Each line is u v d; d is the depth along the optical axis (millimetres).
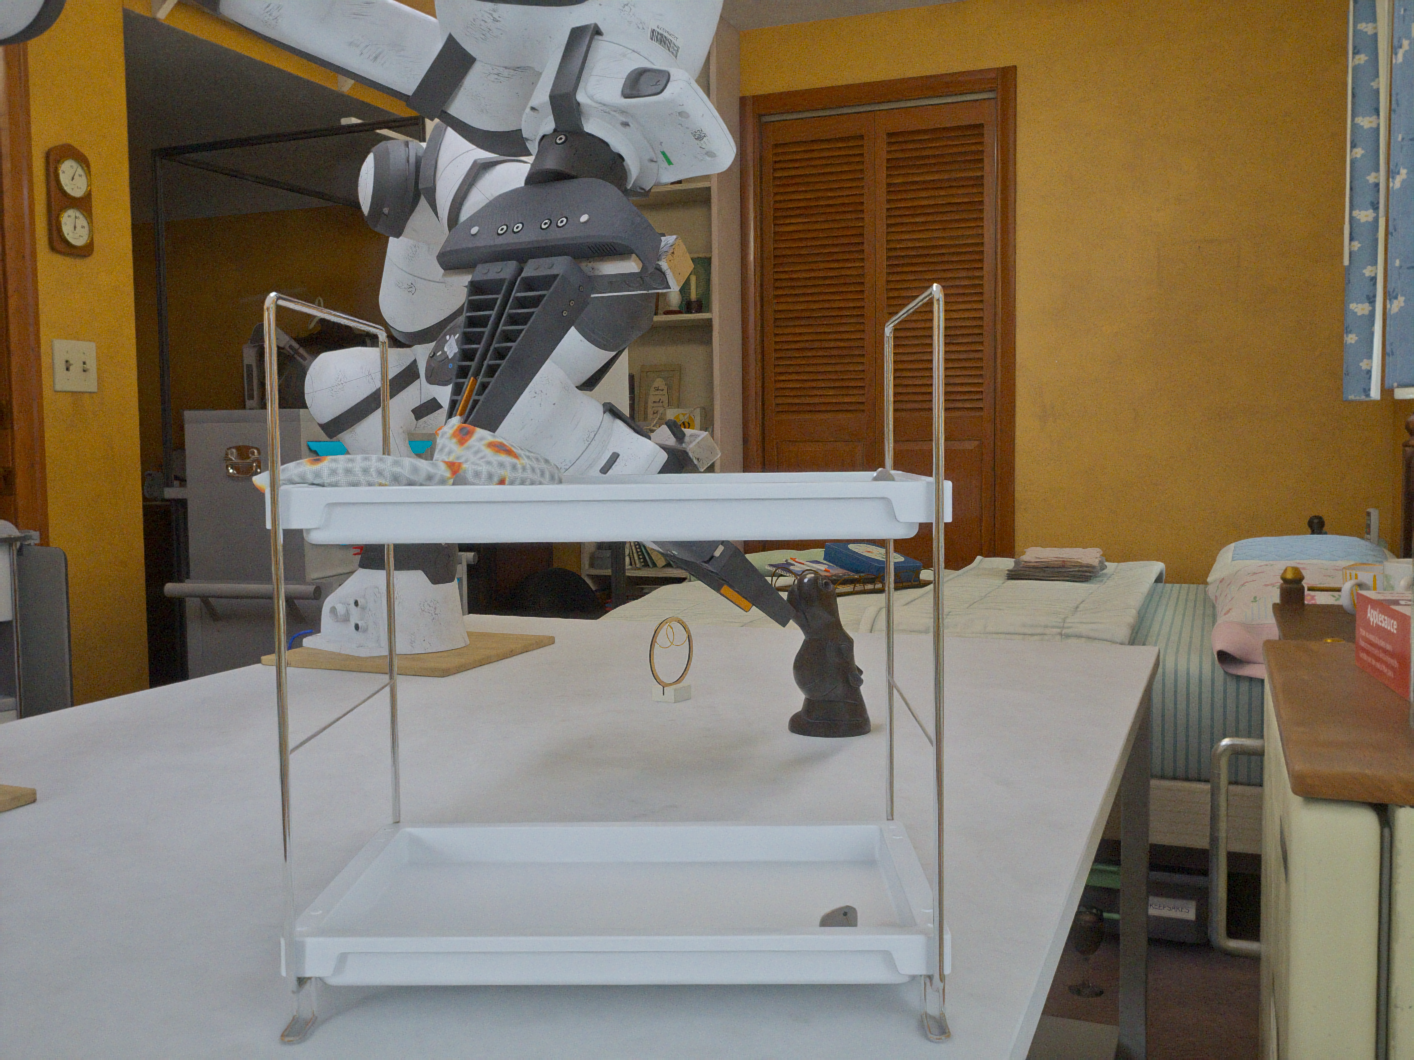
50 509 2816
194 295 5787
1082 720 1259
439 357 1024
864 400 5004
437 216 1312
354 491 588
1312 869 705
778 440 5142
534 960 606
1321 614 1719
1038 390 4736
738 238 5077
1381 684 928
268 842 901
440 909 694
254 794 1025
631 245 703
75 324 2871
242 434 2561
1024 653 1653
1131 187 4575
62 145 2815
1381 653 932
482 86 841
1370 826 695
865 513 589
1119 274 4608
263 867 848
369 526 594
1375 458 4350
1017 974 666
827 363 5062
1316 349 4394
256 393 3871
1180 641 2667
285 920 597
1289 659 1035
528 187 762
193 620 2604
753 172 5067
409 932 608
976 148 4790
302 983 610
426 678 1523
